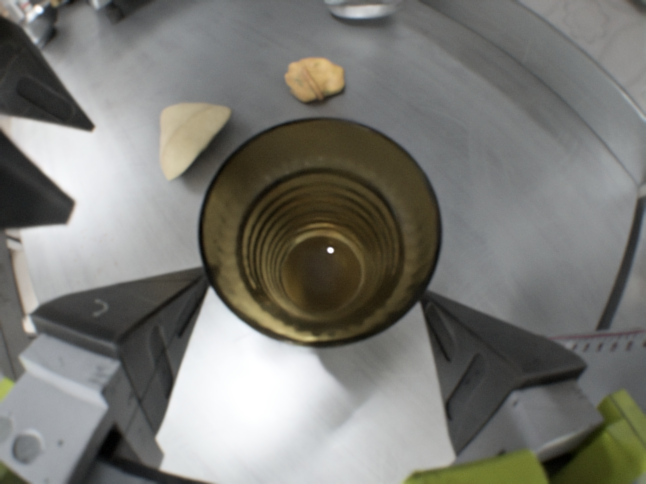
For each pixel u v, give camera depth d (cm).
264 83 26.0
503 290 19.2
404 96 25.0
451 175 22.3
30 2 35.9
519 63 27.5
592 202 21.3
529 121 24.3
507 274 19.6
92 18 37.4
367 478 15.5
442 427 16.4
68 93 7.0
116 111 26.3
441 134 23.6
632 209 21.0
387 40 28.0
